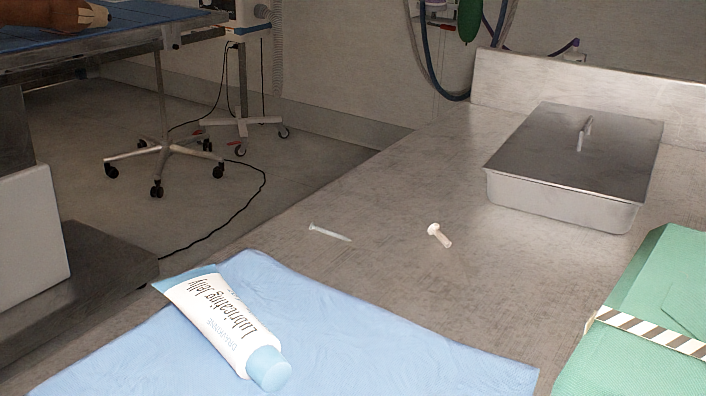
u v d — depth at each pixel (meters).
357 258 0.627
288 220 0.693
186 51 3.858
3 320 1.772
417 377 0.477
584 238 0.682
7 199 1.720
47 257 1.878
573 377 0.383
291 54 3.438
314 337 0.515
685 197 0.786
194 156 3.157
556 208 0.706
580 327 0.540
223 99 3.831
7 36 1.621
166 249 2.353
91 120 3.567
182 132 3.451
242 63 3.192
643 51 2.501
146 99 3.944
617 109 0.971
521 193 0.718
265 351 0.448
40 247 1.849
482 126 0.996
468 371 0.485
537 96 1.030
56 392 0.449
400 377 0.476
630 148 0.797
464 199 0.757
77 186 2.802
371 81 3.227
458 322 0.540
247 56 3.611
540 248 0.659
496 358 0.499
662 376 0.382
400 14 3.005
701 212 0.750
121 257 2.089
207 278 0.538
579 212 0.695
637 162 0.756
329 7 3.202
